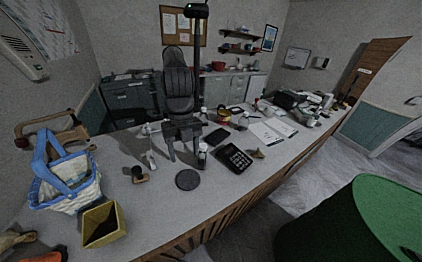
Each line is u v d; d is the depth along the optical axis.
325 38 2.090
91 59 1.243
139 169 0.386
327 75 2.284
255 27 2.375
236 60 2.604
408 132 1.495
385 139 1.707
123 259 0.247
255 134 0.712
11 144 0.323
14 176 0.310
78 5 1.050
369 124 1.859
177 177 0.444
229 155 0.527
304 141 0.699
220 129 0.698
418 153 2.194
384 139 1.718
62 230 0.266
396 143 2.465
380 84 1.616
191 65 2.185
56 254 0.219
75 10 0.969
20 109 0.369
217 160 0.538
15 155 0.324
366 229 0.355
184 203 0.383
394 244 0.325
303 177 1.548
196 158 0.537
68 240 0.253
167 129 0.301
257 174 0.494
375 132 1.803
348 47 1.830
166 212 0.355
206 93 2.152
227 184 0.450
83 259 0.232
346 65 1.945
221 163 0.527
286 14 2.538
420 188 1.460
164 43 1.760
